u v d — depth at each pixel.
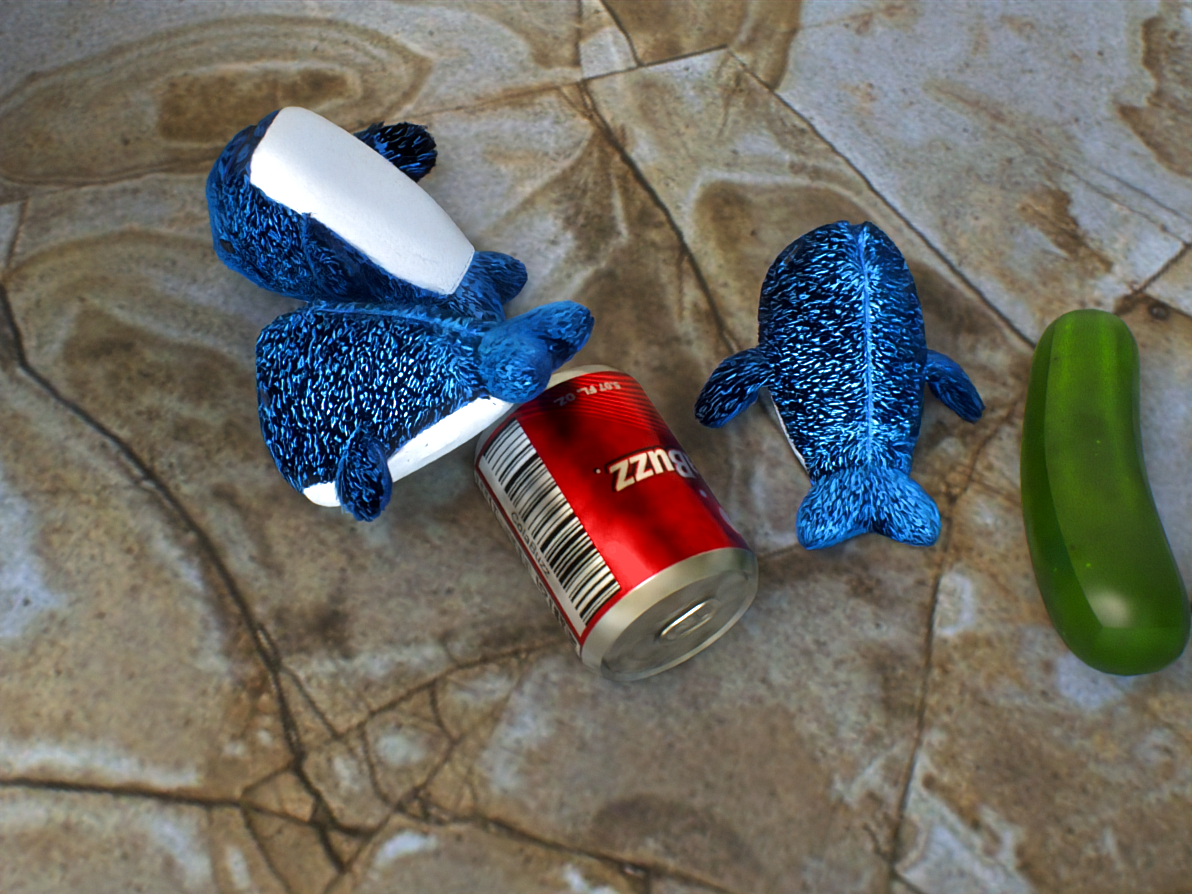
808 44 0.833
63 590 0.660
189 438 0.698
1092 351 0.691
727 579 0.617
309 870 0.607
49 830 0.610
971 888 0.615
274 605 0.661
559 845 0.616
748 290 0.752
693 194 0.779
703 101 0.810
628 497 0.615
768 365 0.699
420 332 0.629
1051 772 0.640
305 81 0.804
